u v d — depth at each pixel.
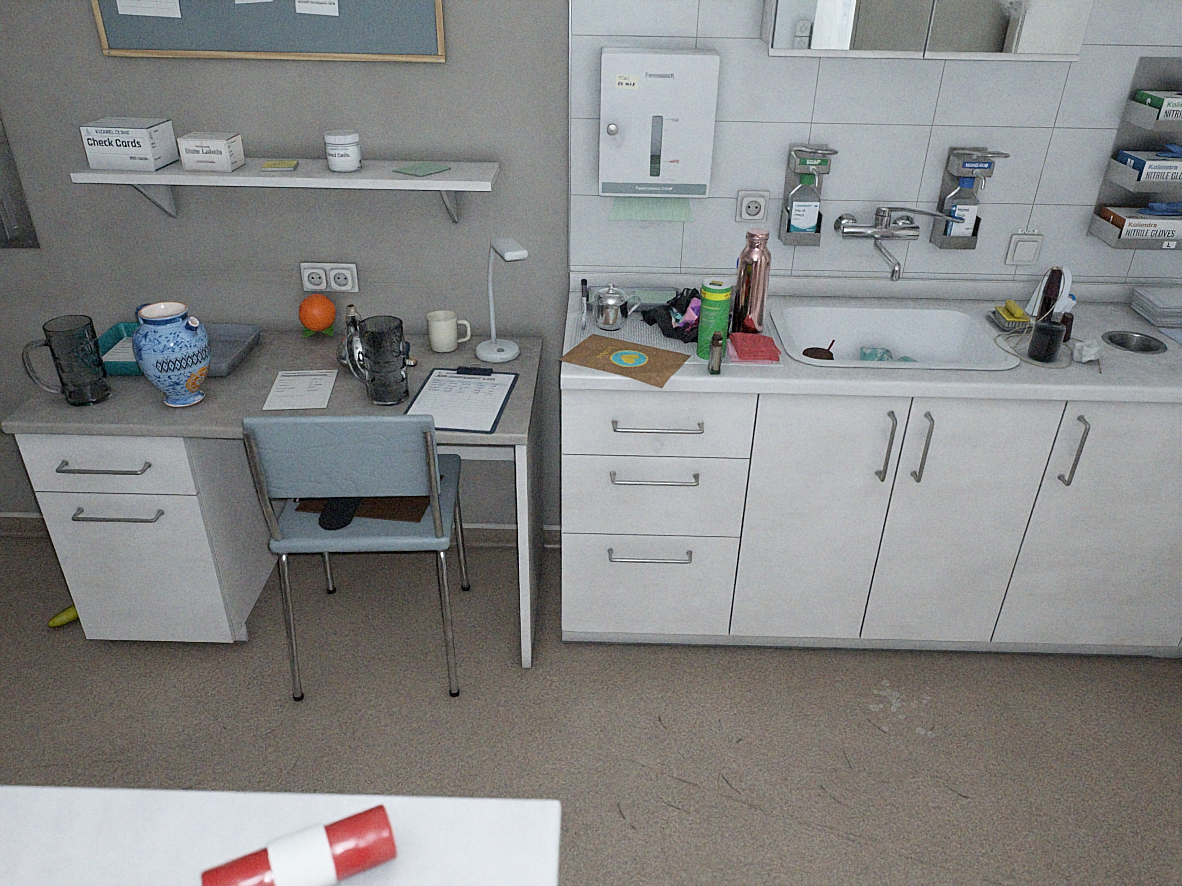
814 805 2.064
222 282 2.477
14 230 2.390
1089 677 2.432
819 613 2.357
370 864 1.005
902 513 2.193
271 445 1.951
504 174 2.314
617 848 1.960
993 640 2.392
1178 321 2.282
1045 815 2.050
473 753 2.178
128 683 2.360
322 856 0.981
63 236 2.420
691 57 2.044
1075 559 2.252
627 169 2.173
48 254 2.446
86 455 2.116
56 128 2.278
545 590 2.714
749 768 2.152
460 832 1.079
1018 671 2.447
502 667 2.431
